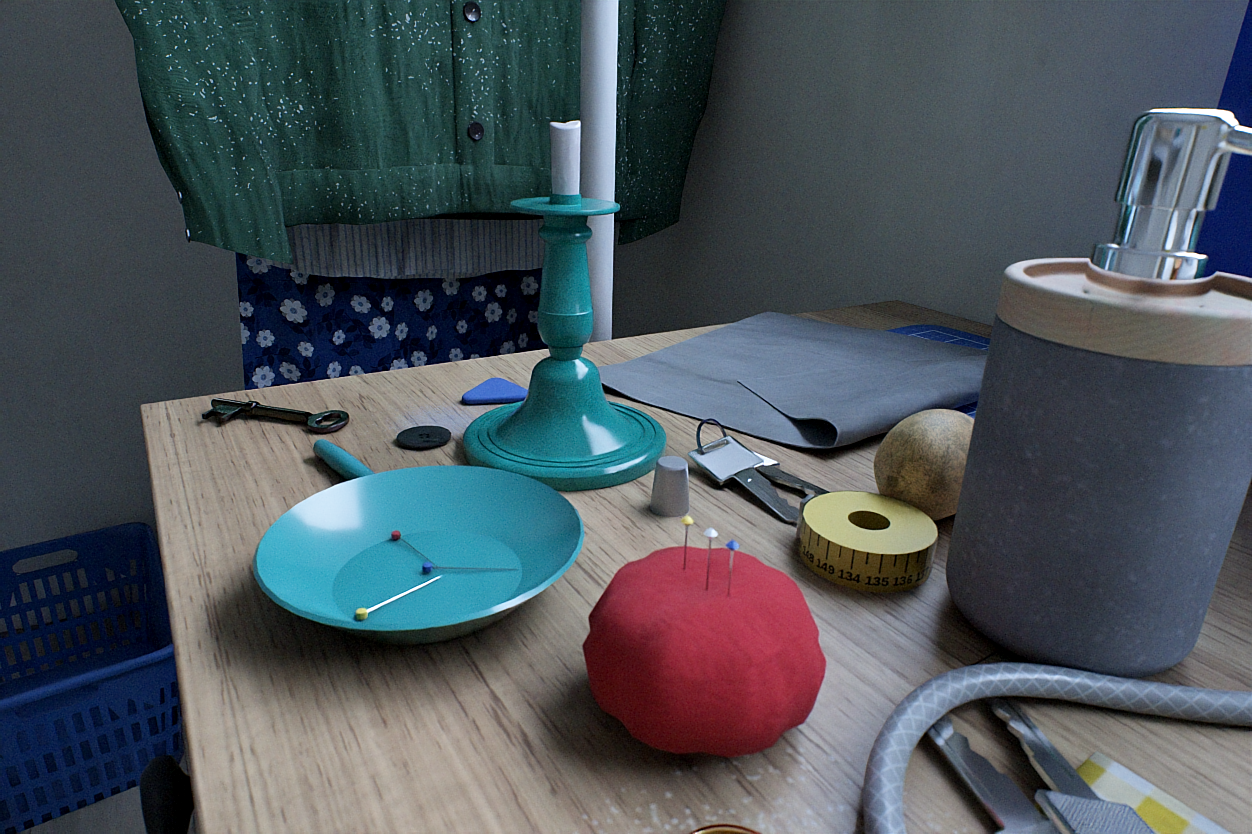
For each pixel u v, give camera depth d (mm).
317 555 289
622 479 373
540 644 264
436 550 306
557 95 769
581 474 364
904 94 714
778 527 340
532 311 1056
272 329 898
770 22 838
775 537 333
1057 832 195
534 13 738
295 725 228
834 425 406
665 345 586
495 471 331
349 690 241
